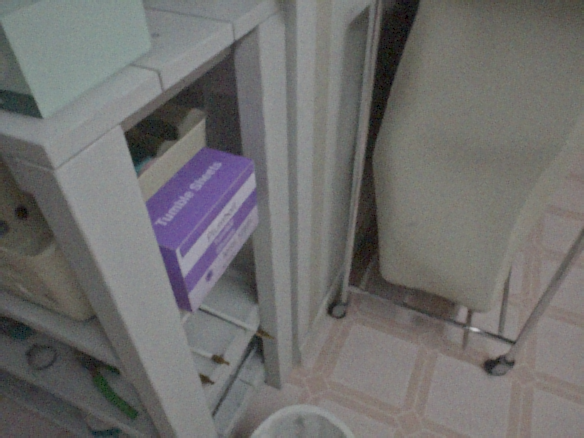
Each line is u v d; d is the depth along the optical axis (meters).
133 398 0.710
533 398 1.029
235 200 0.553
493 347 1.125
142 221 0.385
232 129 0.688
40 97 0.290
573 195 1.561
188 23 0.425
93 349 0.495
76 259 0.358
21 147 0.286
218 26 0.420
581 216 1.482
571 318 1.189
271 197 0.645
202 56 0.398
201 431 0.647
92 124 0.305
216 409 0.919
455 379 1.062
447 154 0.780
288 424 0.814
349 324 1.173
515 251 0.950
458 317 1.190
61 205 0.311
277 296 0.805
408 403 1.020
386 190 0.885
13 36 0.263
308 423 0.806
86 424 0.839
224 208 0.531
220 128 0.697
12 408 1.009
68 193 0.302
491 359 1.053
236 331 0.800
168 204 0.506
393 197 0.876
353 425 0.983
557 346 1.127
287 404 1.017
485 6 0.621
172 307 0.472
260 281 0.785
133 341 0.424
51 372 0.742
